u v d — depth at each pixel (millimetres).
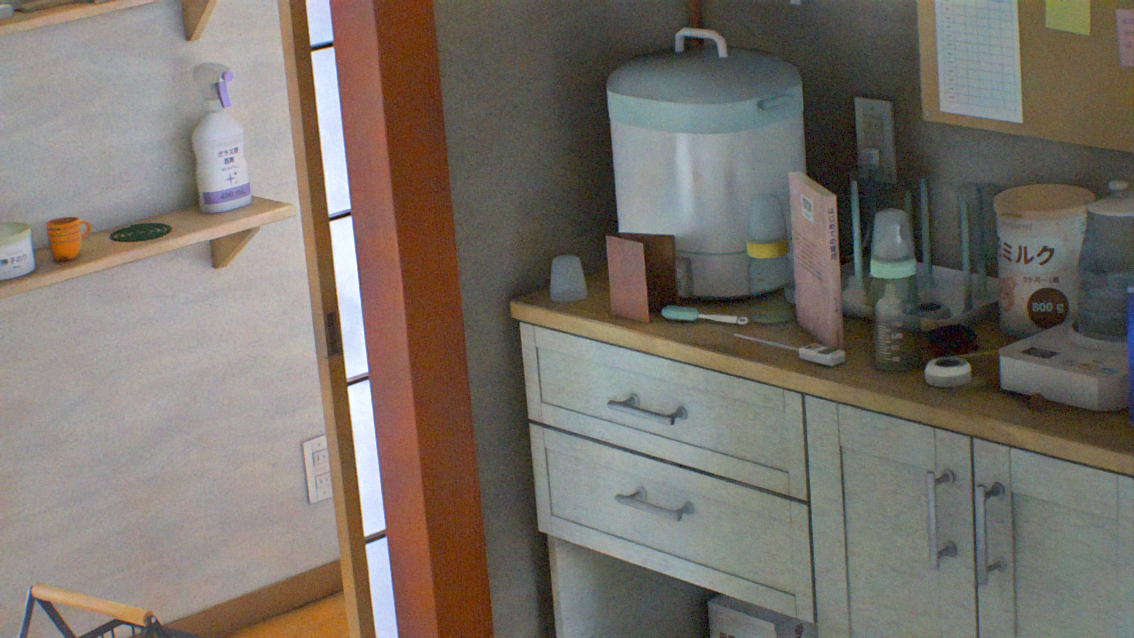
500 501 3899
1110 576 3054
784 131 3654
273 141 4689
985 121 3579
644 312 3618
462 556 3847
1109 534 3039
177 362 4628
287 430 4813
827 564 3421
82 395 4507
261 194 4690
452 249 3741
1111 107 3404
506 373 3866
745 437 3489
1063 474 3067
